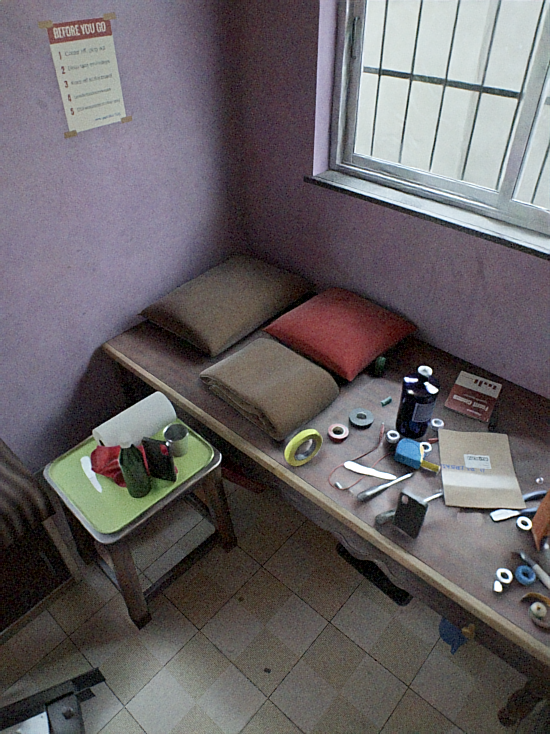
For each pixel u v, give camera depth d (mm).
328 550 1876
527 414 1684
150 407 1557
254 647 1614
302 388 1645
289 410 1593
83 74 1494
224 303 1943
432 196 1780
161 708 1478
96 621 1674
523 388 1781
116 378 2095
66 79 1464
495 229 1605
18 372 1773
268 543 1898
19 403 1831
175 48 1685
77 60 1463
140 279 2014
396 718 1457
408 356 1917
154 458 1444
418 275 1865
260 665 1573
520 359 1752
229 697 1503
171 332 2034
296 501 1590
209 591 1757
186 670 1560
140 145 1751
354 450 1570
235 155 2107
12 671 1549
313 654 1598
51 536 1563
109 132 1643
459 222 1642
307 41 1690
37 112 1445
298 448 1577
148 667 1566
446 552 1307
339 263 2094
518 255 1577
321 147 1922
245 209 2297
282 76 1826
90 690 1446
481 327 1795
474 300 1761
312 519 1579
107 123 1622
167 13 1607
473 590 1229
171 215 1991
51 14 1355
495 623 1175
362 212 1893
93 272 1833
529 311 1644
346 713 1469
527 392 1765
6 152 1430
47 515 1472
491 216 1674
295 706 1484
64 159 1569
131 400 2164
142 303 2076
